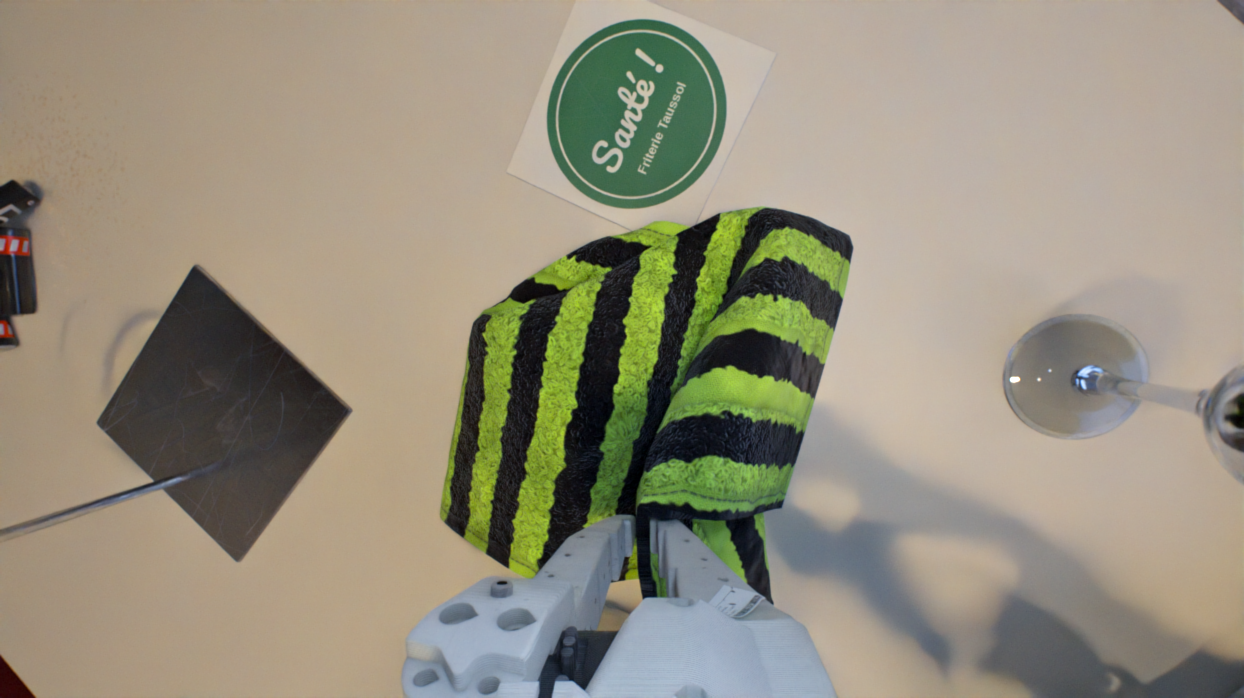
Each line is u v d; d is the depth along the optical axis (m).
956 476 0.223
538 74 0.238
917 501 0.227
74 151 0.288
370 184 0.258
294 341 0.274
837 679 0.240
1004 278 0.213
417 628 0.080
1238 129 0.194
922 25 0.209
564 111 0.236
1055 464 0.216
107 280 0.292
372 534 0.277
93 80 0.281
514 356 0.209
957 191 0.213
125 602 0.312
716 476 0.152
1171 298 0.203
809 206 0.223
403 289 0.261
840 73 0.216
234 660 0.302
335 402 0.270
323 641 0.289
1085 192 0.205
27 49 0.287
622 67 0.230
